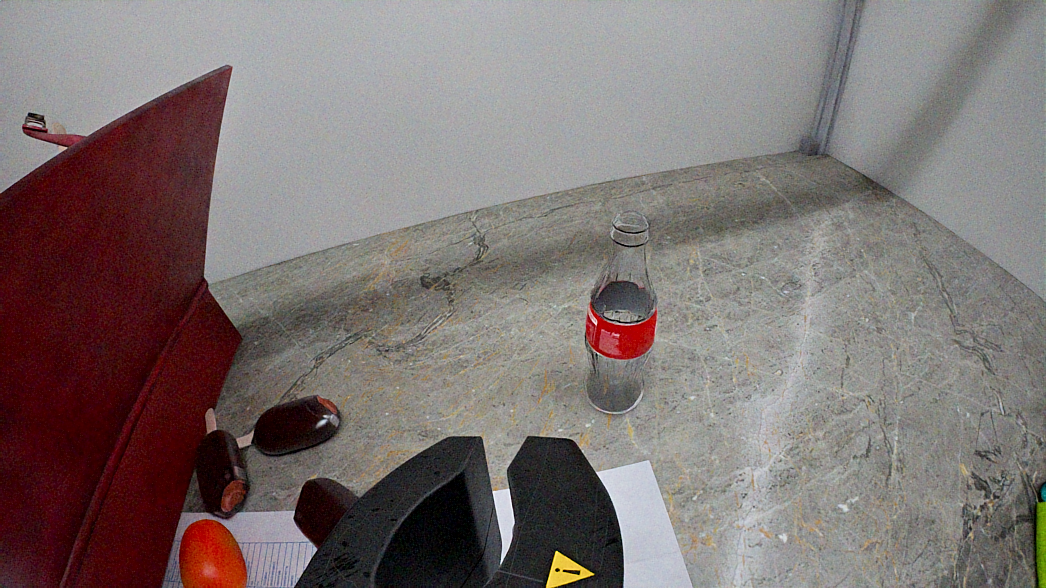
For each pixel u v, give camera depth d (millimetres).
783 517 248
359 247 568
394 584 81
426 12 417
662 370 362
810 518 243
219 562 218
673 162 646
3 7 224
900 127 512
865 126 578
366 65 437
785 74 583
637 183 627
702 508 265
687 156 645
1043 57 263
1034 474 208
